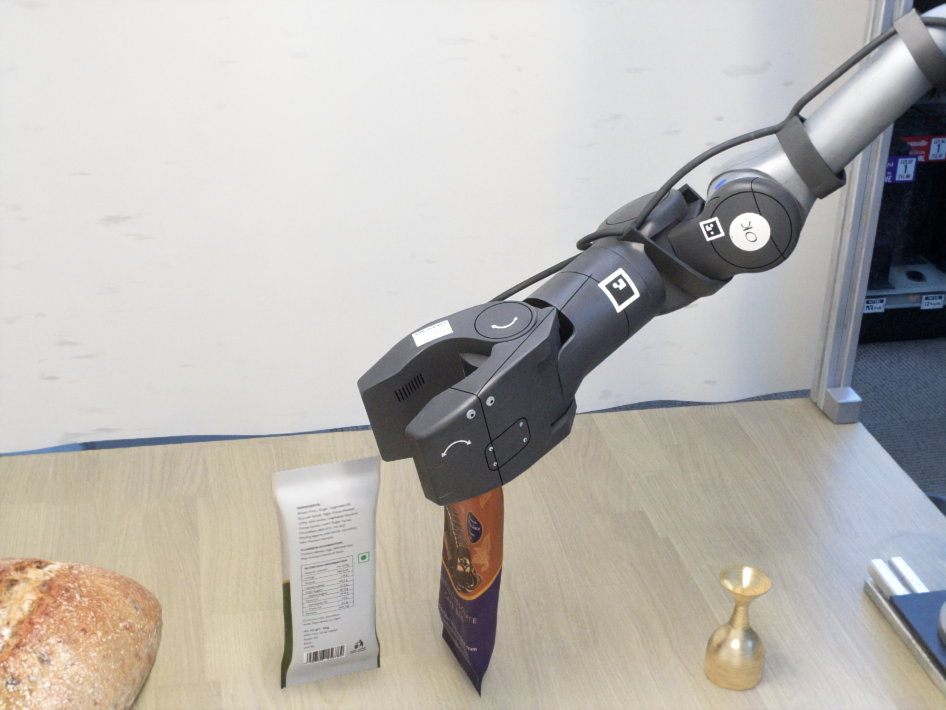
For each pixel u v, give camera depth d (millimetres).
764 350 1441
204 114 1216
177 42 1186
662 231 942
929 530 1242
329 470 956
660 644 1087
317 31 1202
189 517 1229
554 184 1304
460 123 1278
